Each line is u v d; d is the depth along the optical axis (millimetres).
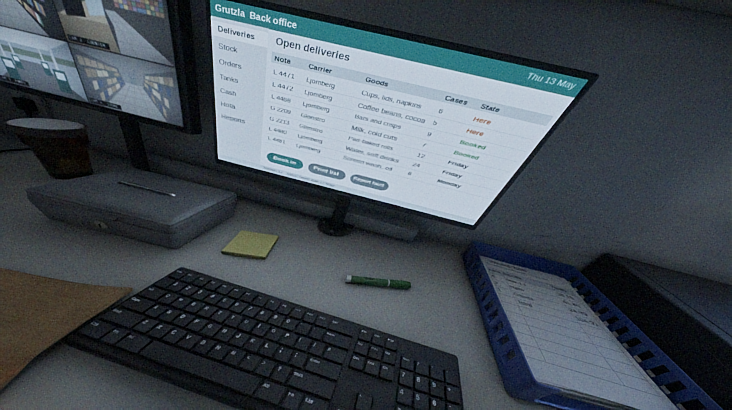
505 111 332
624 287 493
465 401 282
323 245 506
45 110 641
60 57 415
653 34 356
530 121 333
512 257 573
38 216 405
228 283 346
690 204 474
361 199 459
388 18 405
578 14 360
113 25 369
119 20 363
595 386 312
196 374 234
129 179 452
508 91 319
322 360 272
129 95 430
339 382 259
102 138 671
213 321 289
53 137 460
